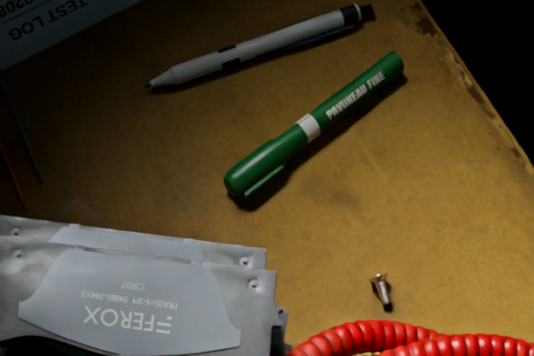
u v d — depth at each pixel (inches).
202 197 35.04
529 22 74.46
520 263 34.95
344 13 36.72
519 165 35.92
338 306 34.24
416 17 37.29
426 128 36.13
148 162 35.29
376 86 36.02
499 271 34.84
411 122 36.16
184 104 35.93
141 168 35.22
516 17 74.51
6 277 30.61
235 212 34.96
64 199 34.79
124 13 36.77
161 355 30.19
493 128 36.25
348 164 35.62
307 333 33.95
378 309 34.28
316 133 35.41
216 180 35.23
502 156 35.98
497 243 35.11
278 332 31.91
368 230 35.01
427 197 35.43
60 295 30.51
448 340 32.39
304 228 34.92
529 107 72.62
